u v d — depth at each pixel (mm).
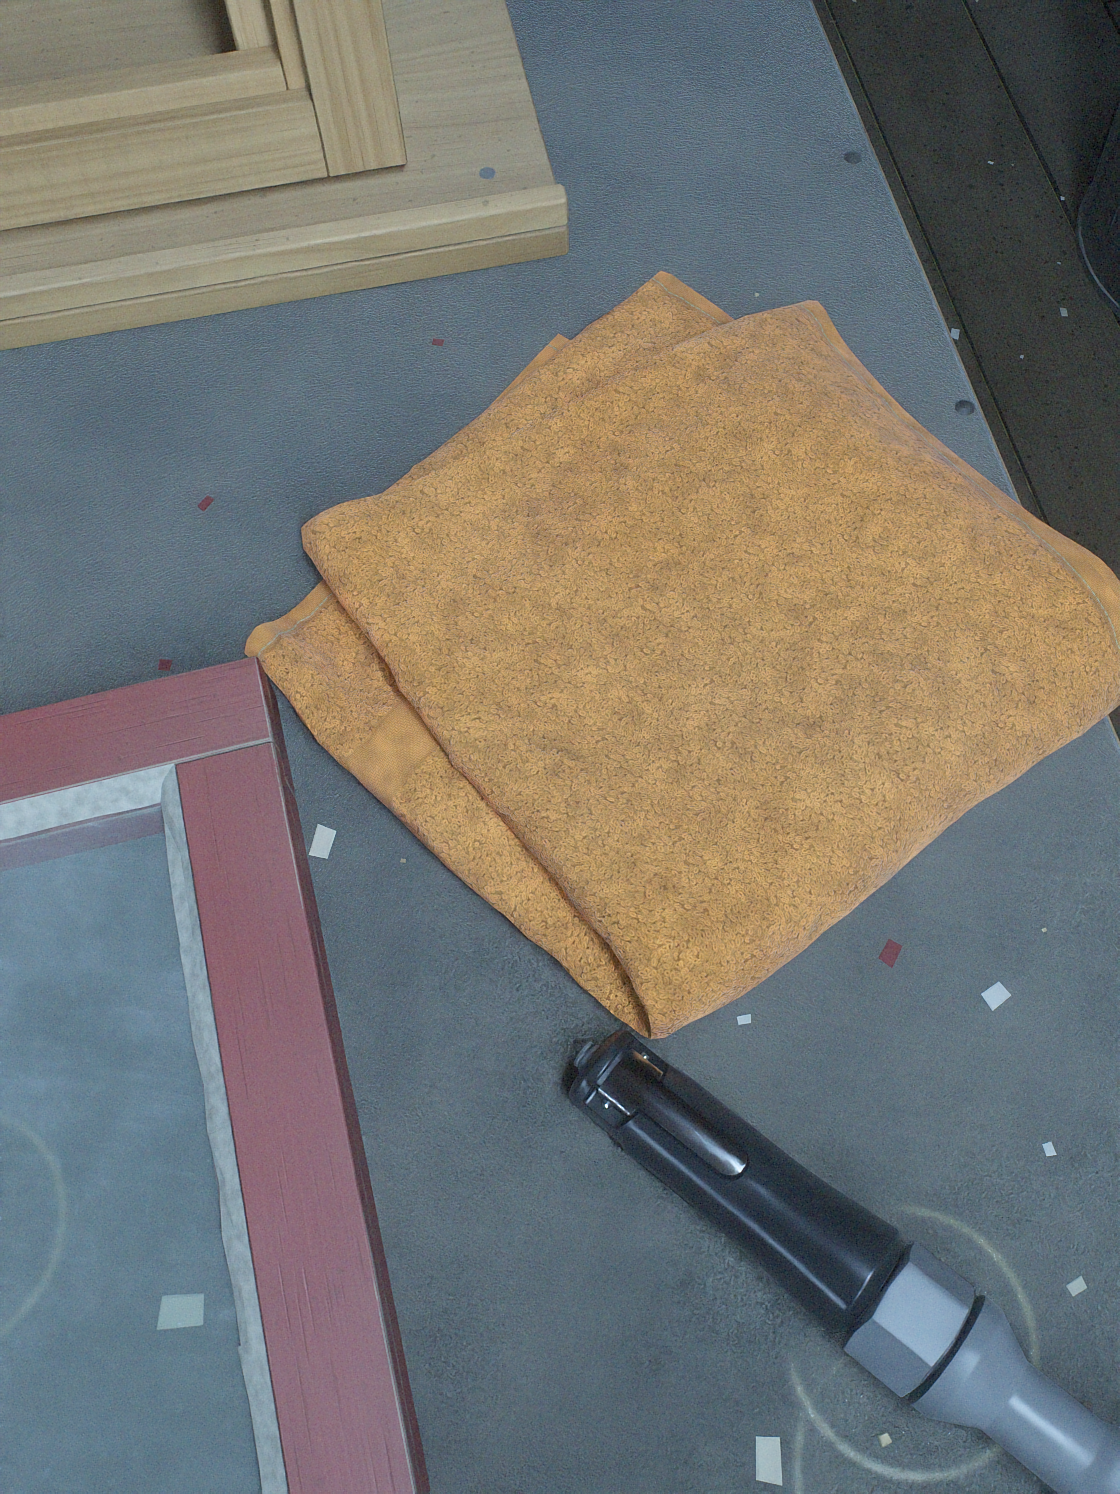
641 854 469
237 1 590
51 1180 466
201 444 592
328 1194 429
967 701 494
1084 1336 440
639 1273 450
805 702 499
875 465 543
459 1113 472
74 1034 486
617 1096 442
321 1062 446
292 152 607
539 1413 433
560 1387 436
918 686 495
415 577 526
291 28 580
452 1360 440
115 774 490
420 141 640
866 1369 437
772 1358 439
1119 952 492
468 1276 451
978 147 1841
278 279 609
